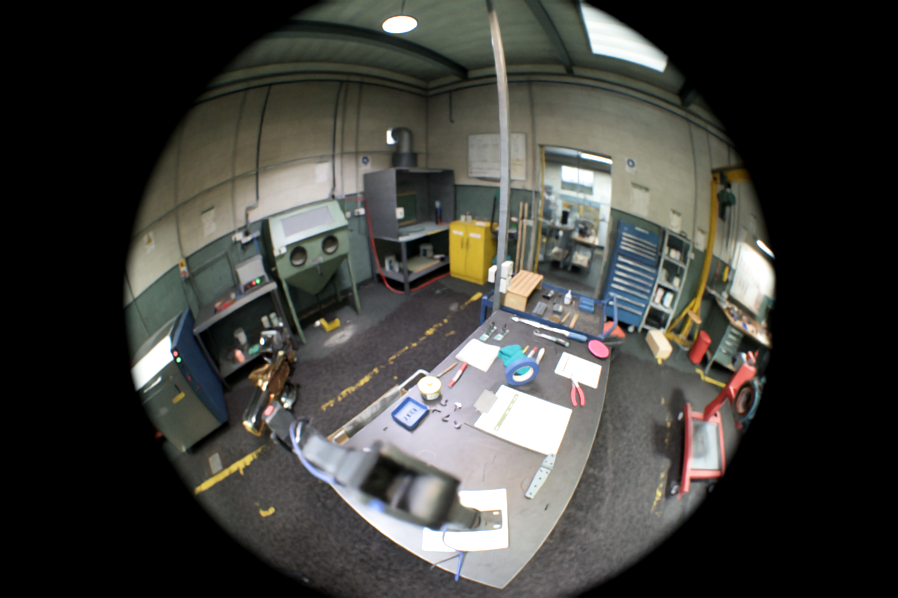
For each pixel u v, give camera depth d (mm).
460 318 2741
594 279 3811
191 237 935
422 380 782
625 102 1191
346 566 310
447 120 3004
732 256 827
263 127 1188
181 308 940
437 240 4278
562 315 1309
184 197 636
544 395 754
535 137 2409
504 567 181
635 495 562
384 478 189
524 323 1169
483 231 3126
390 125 2705
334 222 2139
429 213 3917
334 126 1985
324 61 1124
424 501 161
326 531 544
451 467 526
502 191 1012
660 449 802
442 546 265
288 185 1918
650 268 1828
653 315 2262
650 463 745
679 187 1311
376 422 662
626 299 2159
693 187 1102
